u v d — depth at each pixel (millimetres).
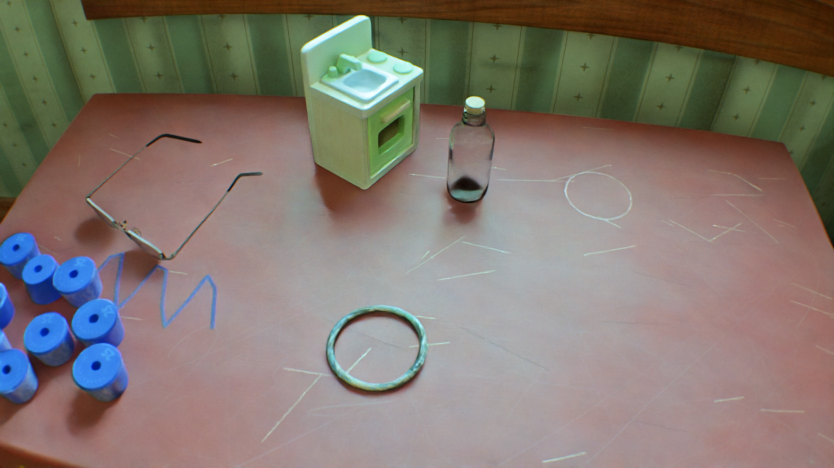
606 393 417
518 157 596
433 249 511
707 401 410
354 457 385
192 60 757
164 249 507
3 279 478
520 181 572
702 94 716
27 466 458
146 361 430
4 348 410
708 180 580
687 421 399
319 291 479
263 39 727
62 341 410
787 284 485
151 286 479
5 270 486
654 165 593
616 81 721
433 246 514
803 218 544
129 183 566
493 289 483
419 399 415
